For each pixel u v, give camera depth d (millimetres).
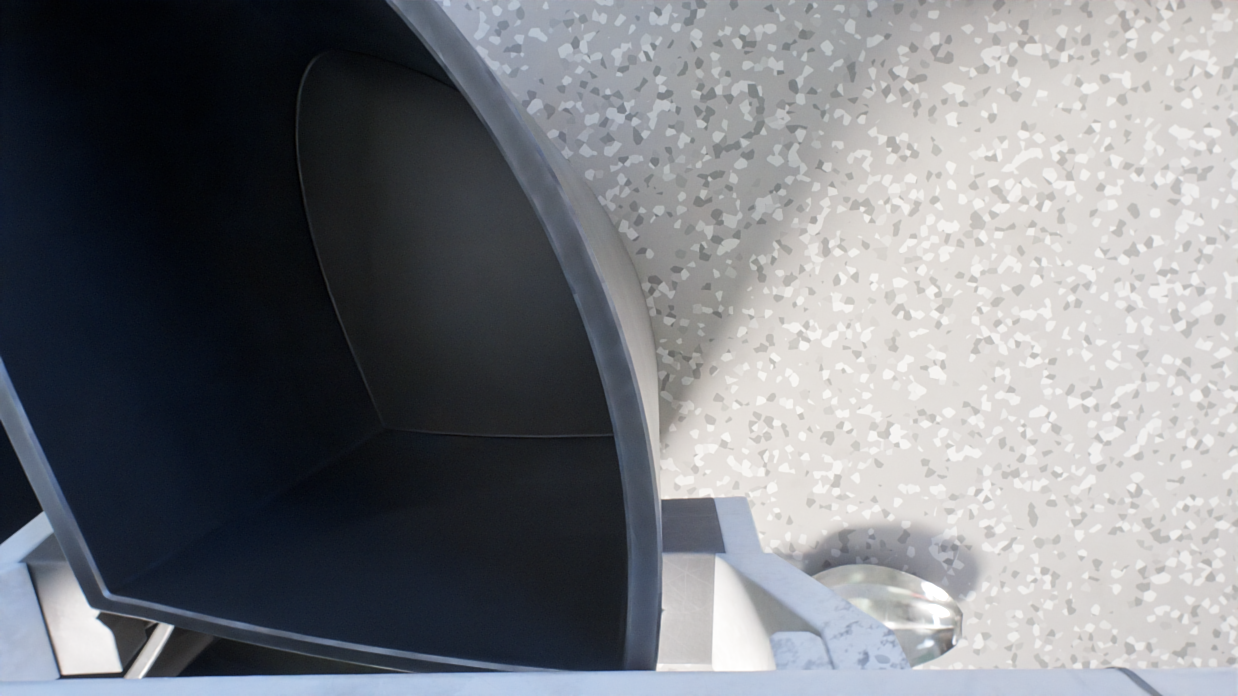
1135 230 200
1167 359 204
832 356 208
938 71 197
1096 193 200
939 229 202
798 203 203
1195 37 194
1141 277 202
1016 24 195
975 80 197
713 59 199
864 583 212
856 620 91
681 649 112
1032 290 203
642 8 199
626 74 201
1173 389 205
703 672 75
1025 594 214
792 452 212
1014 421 208
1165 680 73
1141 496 209
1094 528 211
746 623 103
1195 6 193
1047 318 204
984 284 204
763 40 198
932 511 212
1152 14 194
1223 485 208
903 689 71
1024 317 204
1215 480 208
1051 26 195
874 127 200
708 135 202
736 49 199
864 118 200
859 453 211
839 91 199
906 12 196
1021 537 212
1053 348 205
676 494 215
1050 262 202
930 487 211
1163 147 198
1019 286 203
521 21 200
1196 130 197
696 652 112
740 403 211
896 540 214
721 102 201
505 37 201
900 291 205
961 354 206
